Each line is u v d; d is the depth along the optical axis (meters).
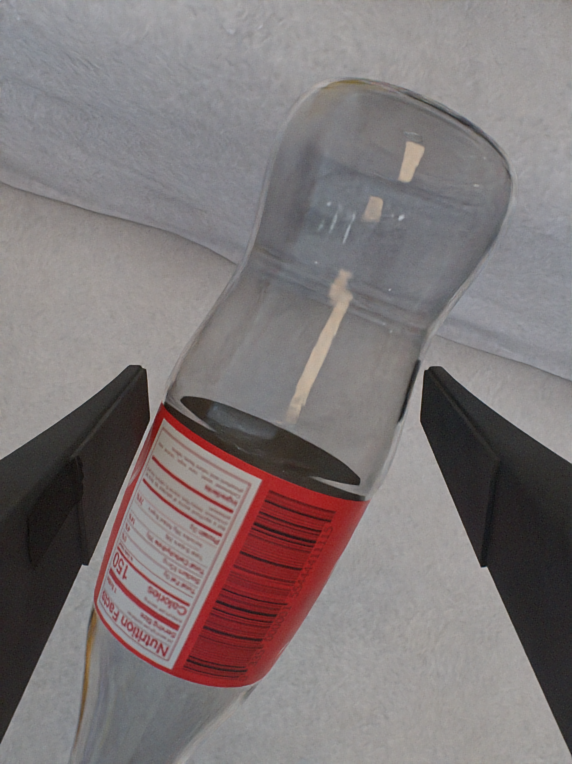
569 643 0.078
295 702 0.372
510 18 0.261
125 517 0.150
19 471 0.096
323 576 0.151
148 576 0.141
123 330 0.396
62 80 0.288
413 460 0.410
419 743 0.379
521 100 0.255
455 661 0.391
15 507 0.086
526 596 0.092
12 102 0.319
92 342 0.392
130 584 0.144
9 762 0.344
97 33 0.253
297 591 0.145
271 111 0.265
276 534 0.137
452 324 0.424
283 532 0.137
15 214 0.398
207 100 0.270
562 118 0.257
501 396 0.428
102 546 0.372
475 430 0.117
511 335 0.402
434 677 0.388
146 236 0.409
